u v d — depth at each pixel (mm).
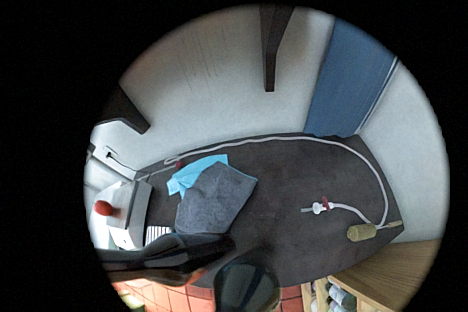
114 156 236
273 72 173
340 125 339
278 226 274
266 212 291
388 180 313
